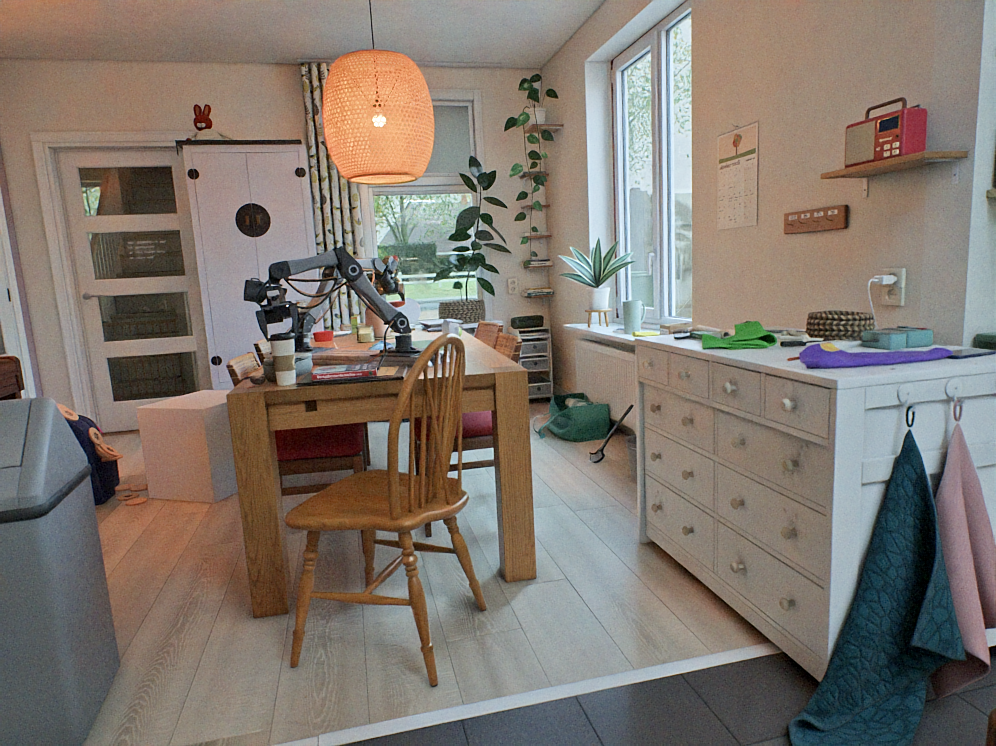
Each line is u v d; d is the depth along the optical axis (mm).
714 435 2002
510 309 5515
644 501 2532
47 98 4511
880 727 1489
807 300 2476
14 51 4306
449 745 1522
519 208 5406
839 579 1525
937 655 1504
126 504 3321
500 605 2144
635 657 1824
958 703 1574
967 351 1667
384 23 4156
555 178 5166
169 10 3792
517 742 1520
